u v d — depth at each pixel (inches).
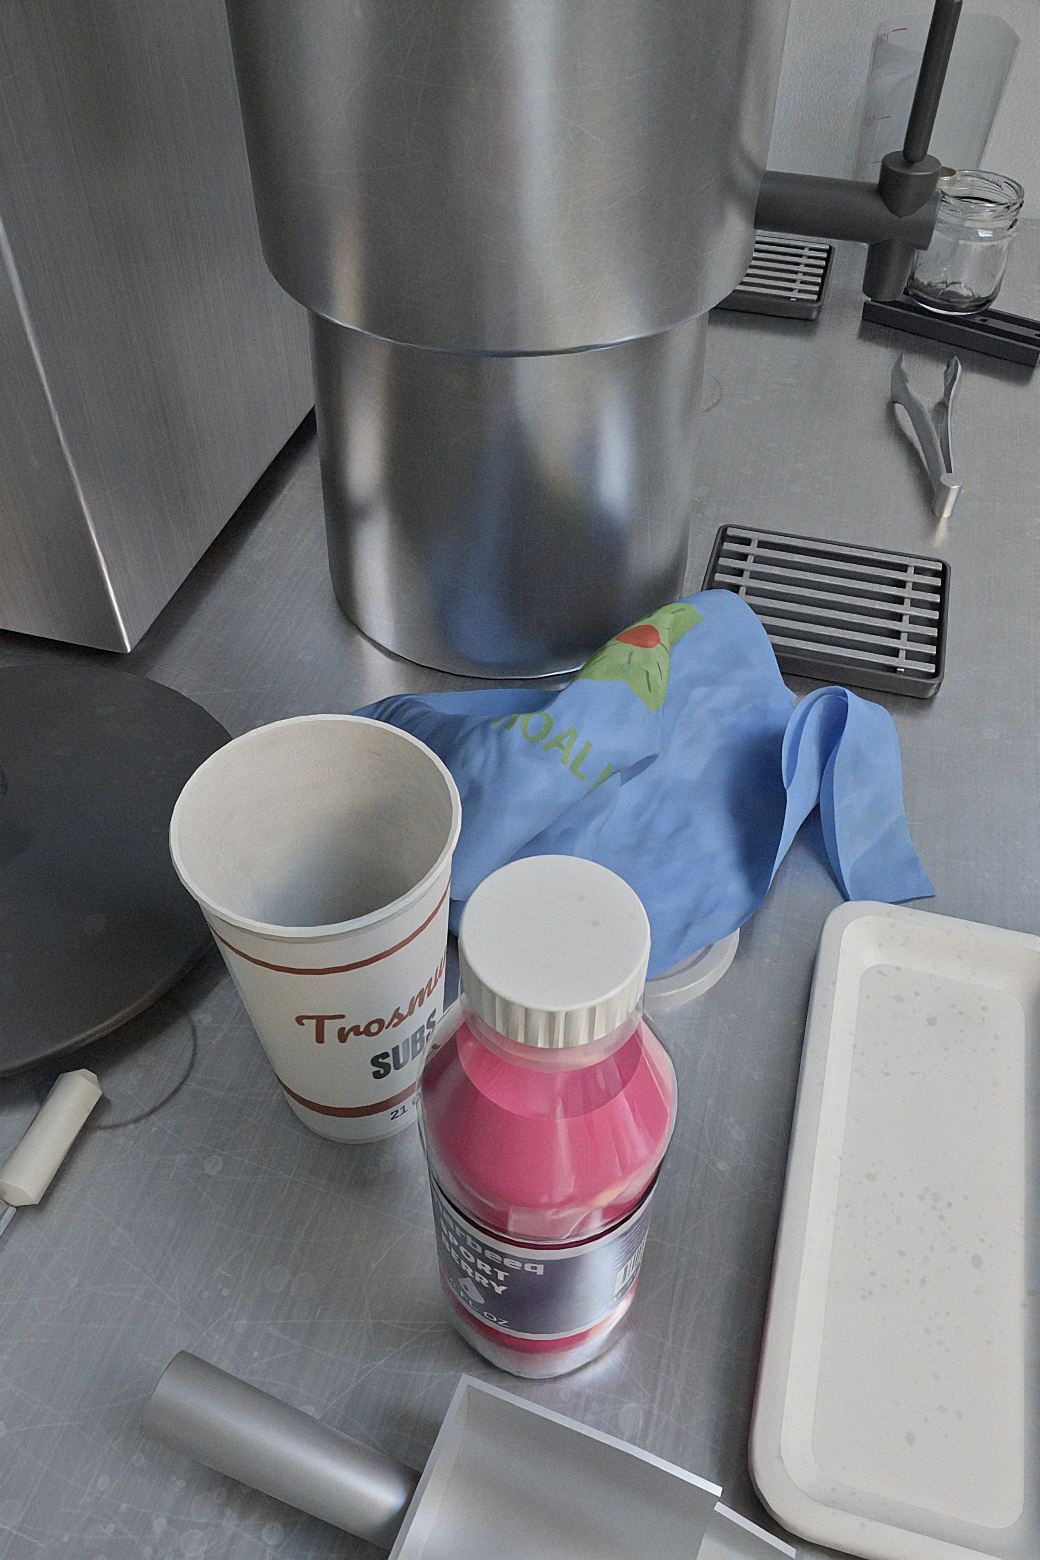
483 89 16.85
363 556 24.94
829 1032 19.17
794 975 20.81
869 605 26.50
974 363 34.79
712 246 19.93
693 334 22.34
